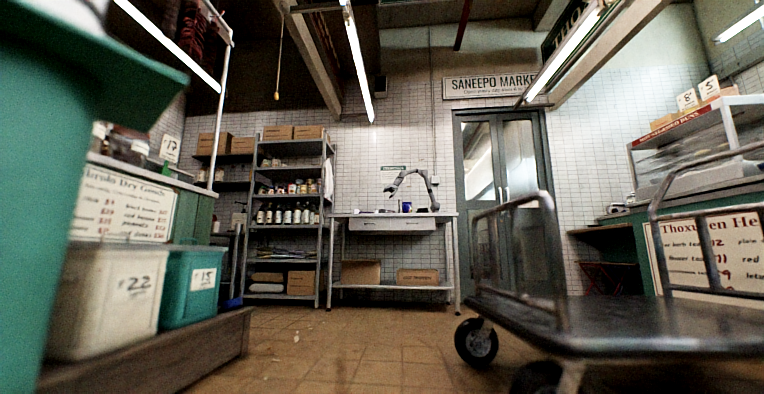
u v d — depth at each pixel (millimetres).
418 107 2810
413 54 2939
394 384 898
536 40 2805
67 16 361
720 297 1252
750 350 554
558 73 2438
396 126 2797
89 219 807
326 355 1150
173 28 1056
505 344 1305
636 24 1662
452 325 1648
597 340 567
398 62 2941
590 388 879
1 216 330
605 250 2306
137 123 587
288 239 2693
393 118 2818
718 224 1256
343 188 2731
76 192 417
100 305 629
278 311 2015
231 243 2696
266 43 3194
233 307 1118
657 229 1198
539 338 616
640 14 1633
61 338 602
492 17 2886
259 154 2677
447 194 2599
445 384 900
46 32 345
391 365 1051
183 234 1153
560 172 2518
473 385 894
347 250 2604
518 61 2782
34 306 359
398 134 2777
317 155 2836
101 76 431
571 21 2244
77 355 592
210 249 994
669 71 2585
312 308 2133
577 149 2541
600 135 2542
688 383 917
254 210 2796
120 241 895
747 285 1153
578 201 2450
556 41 2464
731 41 2374
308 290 2248
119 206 893
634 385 901
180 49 2177
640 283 1968
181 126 3070
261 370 998
